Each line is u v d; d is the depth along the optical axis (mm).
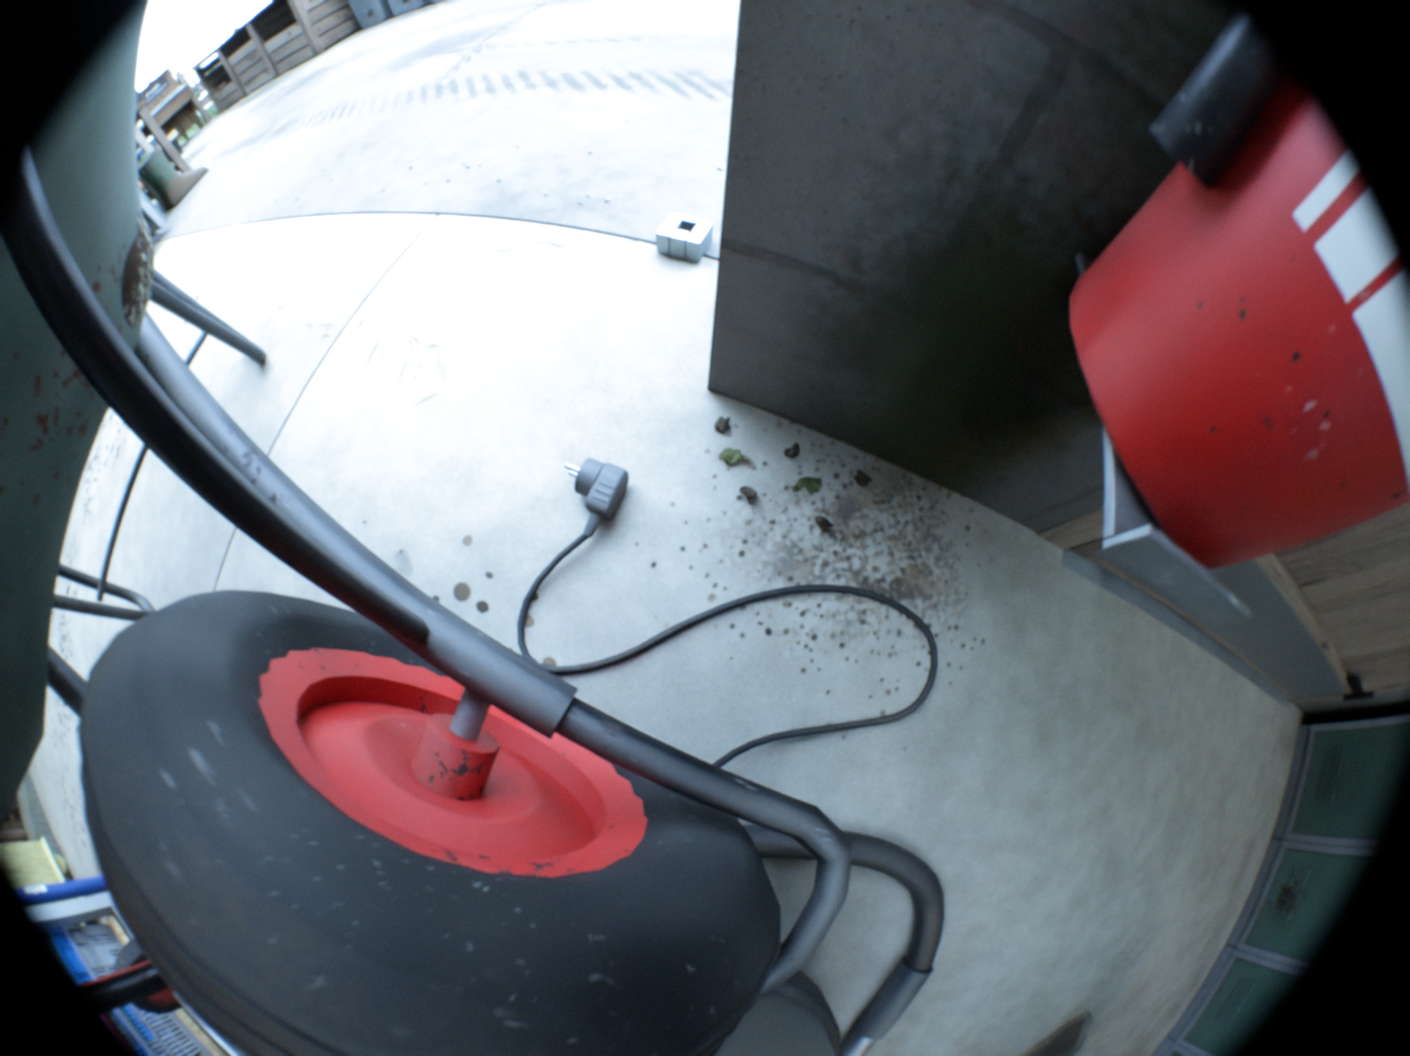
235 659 119
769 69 138
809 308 294
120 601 378
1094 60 56
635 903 111
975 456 362
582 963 76
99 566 392
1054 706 372
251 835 54
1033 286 186
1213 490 76
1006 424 303
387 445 444
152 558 402
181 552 407
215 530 416
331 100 860
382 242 541
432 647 189
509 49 813
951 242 191
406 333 483
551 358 470
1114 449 115
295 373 477
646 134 602
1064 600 403
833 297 274
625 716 378
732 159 199
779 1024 187
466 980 57
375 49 1105
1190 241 55
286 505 177
